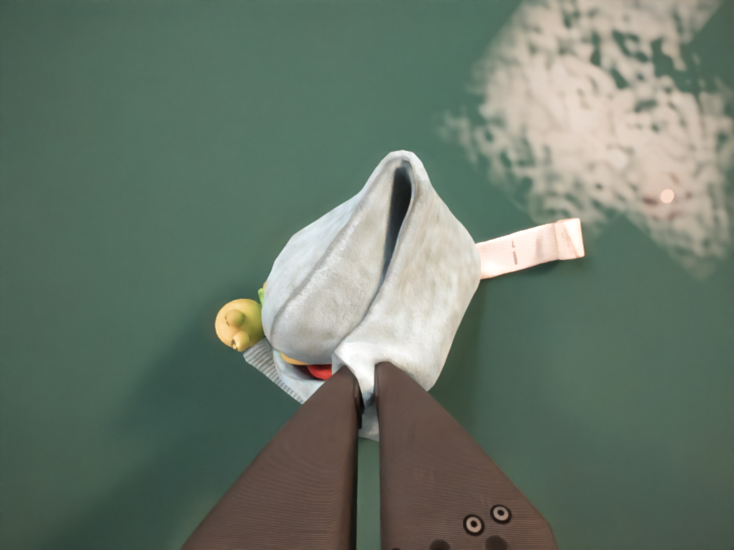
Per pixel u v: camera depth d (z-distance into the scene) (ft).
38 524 0.796
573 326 0.792
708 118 0.746
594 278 0.781
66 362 0.754
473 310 0.778
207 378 0.771
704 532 0.871
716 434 0.840
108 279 0.736
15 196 0.709
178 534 0.813
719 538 0.875
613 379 0.812
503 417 0.812
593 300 0.787
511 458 0.825
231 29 0.688
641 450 0.837
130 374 0.763
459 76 0.717
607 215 0.765
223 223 0.733
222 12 0.684
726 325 0.807
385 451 0.382
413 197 0.497
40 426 0.768
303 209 0.736
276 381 0.764
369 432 0.540
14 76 0.682
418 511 0.320
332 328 0.502
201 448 0.790
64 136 0.699
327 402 0.449
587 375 0.808
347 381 0.480
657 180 0.758
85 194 0.714
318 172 0.728
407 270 0.529
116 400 0.769
